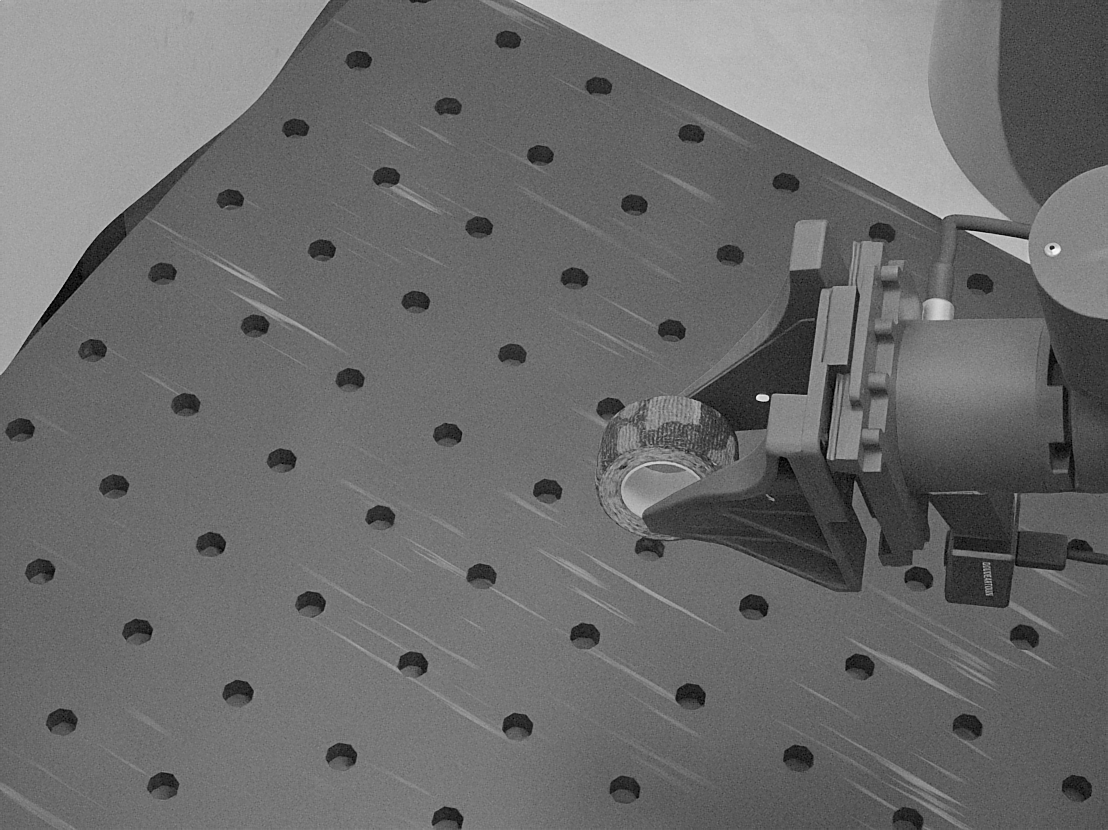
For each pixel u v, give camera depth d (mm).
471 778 1141
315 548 1198
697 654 1178
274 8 1305
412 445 1229
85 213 1263
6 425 1225
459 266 1284
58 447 1220
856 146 1334
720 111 1342
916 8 1385
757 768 1149
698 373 1257
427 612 1183
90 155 1240
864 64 1363
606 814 1135
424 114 1333
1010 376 901
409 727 1153
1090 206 847
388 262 1284
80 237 1268
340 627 1177
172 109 1276
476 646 1175
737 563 1203
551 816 1133
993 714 1168
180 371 1245
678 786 1143
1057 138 1245
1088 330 834
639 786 1143
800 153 1330
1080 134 1233
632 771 1146
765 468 903
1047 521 1222
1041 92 1231
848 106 1347
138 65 1230
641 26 1370
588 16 1372
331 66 1347
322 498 1212
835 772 1150
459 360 1255
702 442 982
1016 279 1295
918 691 1172
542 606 1187
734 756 1152
